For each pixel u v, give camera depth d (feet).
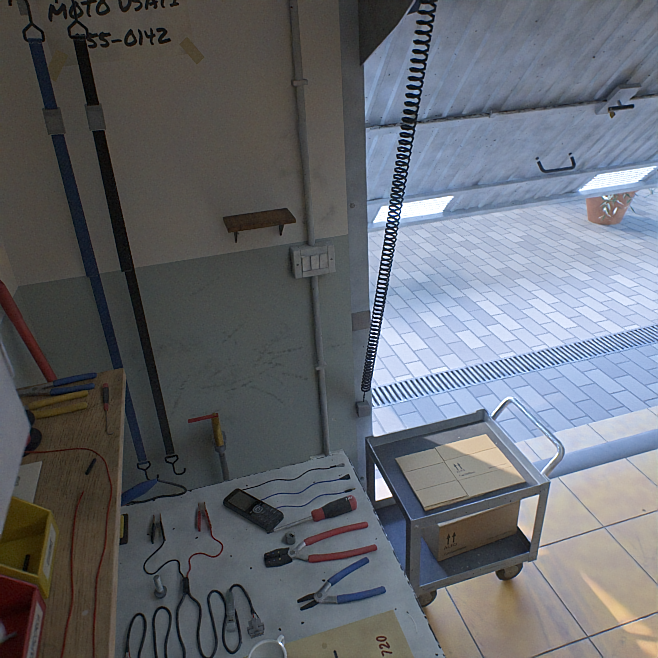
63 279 4.577
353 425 6.175
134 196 4.442
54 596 2.149
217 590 3.450
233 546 3.751
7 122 3.975
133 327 4.935
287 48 4.272
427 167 8.024
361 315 5.542
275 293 5.178
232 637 3.197
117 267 4.658
